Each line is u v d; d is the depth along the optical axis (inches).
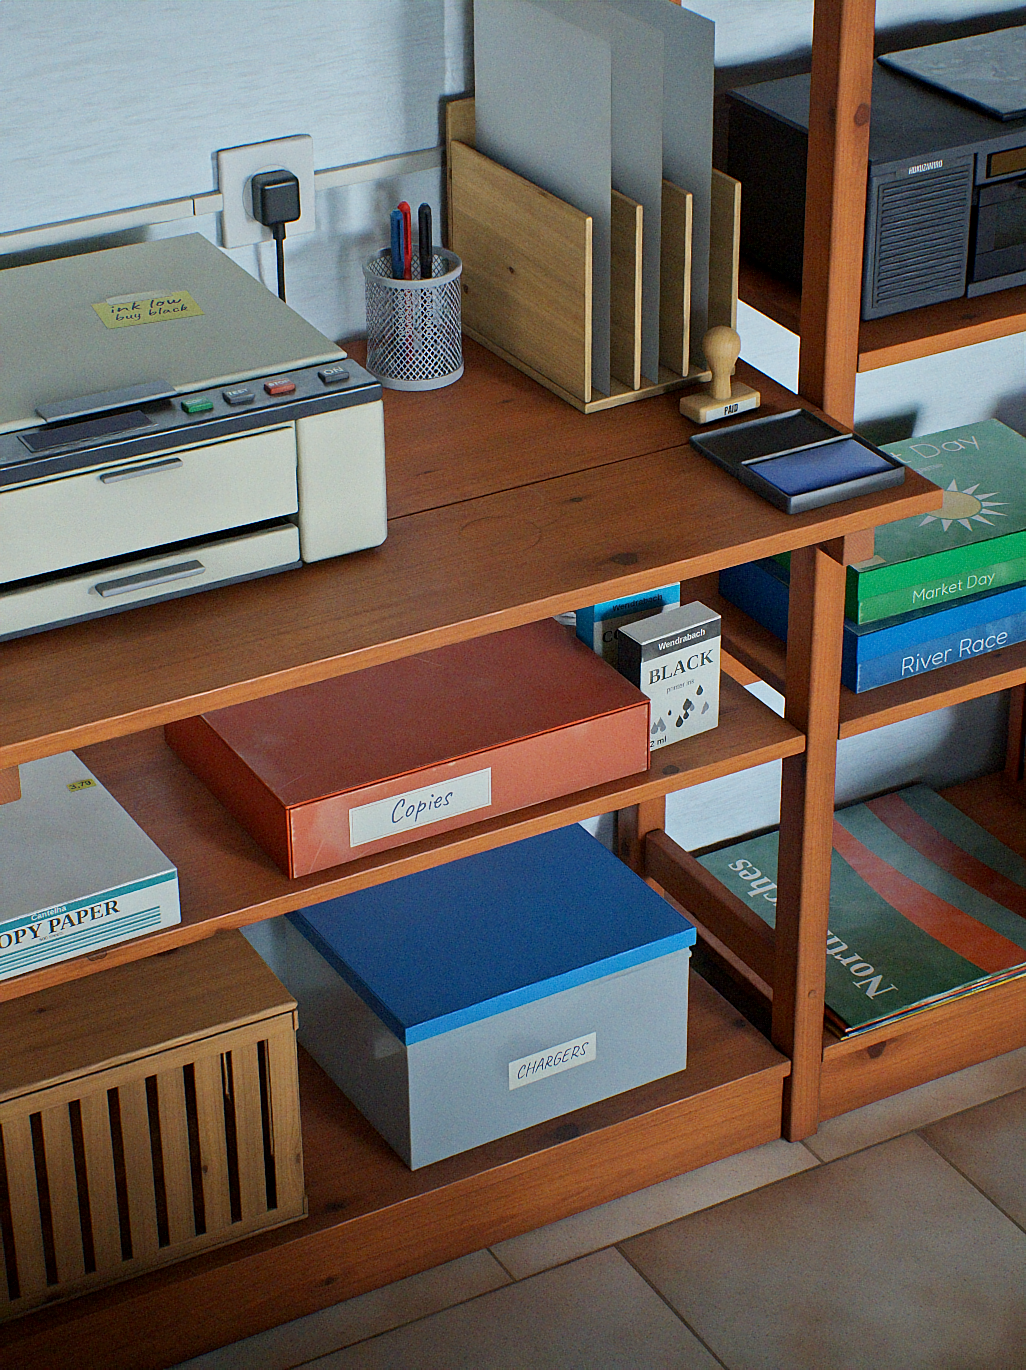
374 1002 104.35
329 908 108.86
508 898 109.33
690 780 102.65
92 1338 100.72
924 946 116.37
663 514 91.88
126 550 85.20
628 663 102.19
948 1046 115.94
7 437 83.98
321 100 99.46
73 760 99.30
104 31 94.64
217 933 95.39
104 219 96.97
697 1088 109.86
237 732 99.42
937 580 106.87
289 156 99.20
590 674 102.56
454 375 100.16
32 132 94.90
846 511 91.97
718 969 123.07
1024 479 111.03
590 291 95.98
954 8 110.73
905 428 118.47
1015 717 124.97
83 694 82.75
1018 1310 105.42
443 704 100.90
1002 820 125.22
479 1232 107.65
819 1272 107.19
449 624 86.08
